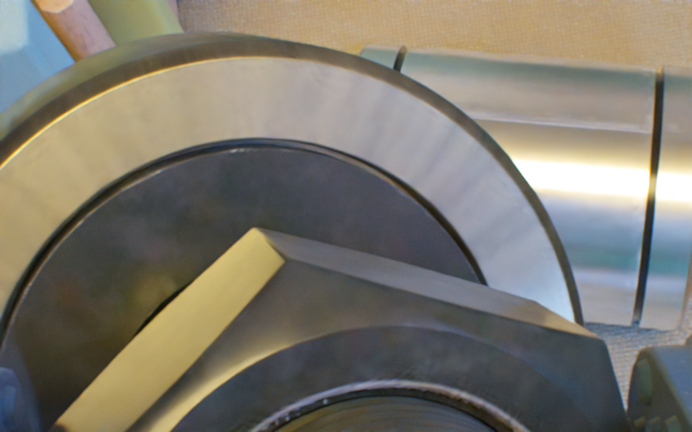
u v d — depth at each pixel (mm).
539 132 270
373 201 126
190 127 122
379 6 338
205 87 122
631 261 269
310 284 84
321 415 85
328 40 337
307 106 124
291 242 93
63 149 120
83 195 121
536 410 87
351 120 125
